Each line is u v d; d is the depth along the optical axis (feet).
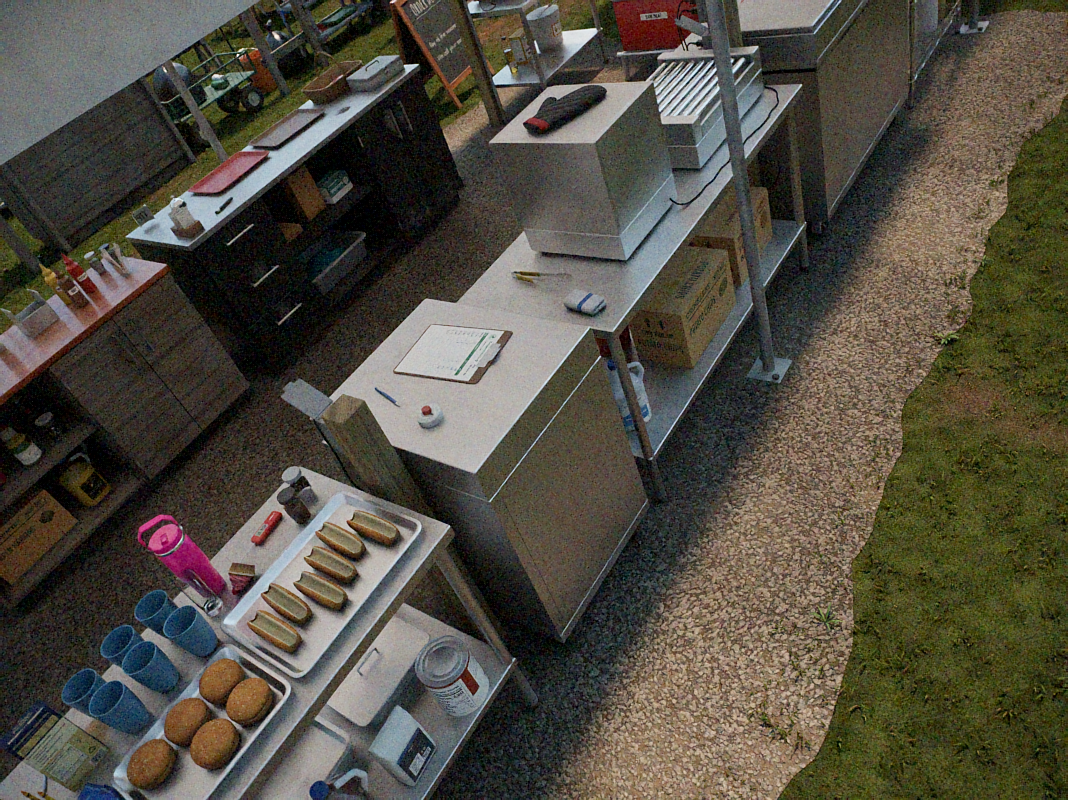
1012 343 9.807
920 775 6.813
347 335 14.822
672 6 17.203
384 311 15.017
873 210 12.531
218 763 5.490
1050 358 9.469
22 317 12.147
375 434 6.782
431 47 20.591
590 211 8.340
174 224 12.719
